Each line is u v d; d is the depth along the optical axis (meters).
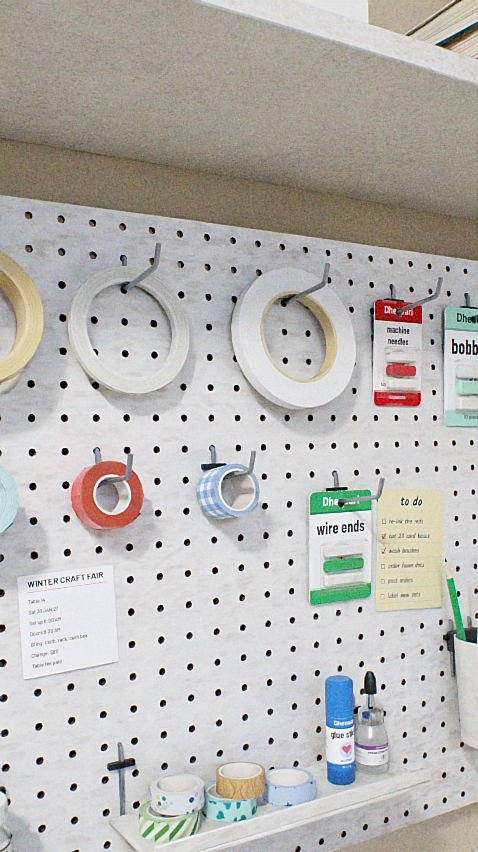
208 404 0.679
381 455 0.772
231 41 0.483
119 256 0.643
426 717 0.790
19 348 0.560
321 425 0.738
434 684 0.797
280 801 0.631
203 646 0.669
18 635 0.592
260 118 0.599
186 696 0.659
